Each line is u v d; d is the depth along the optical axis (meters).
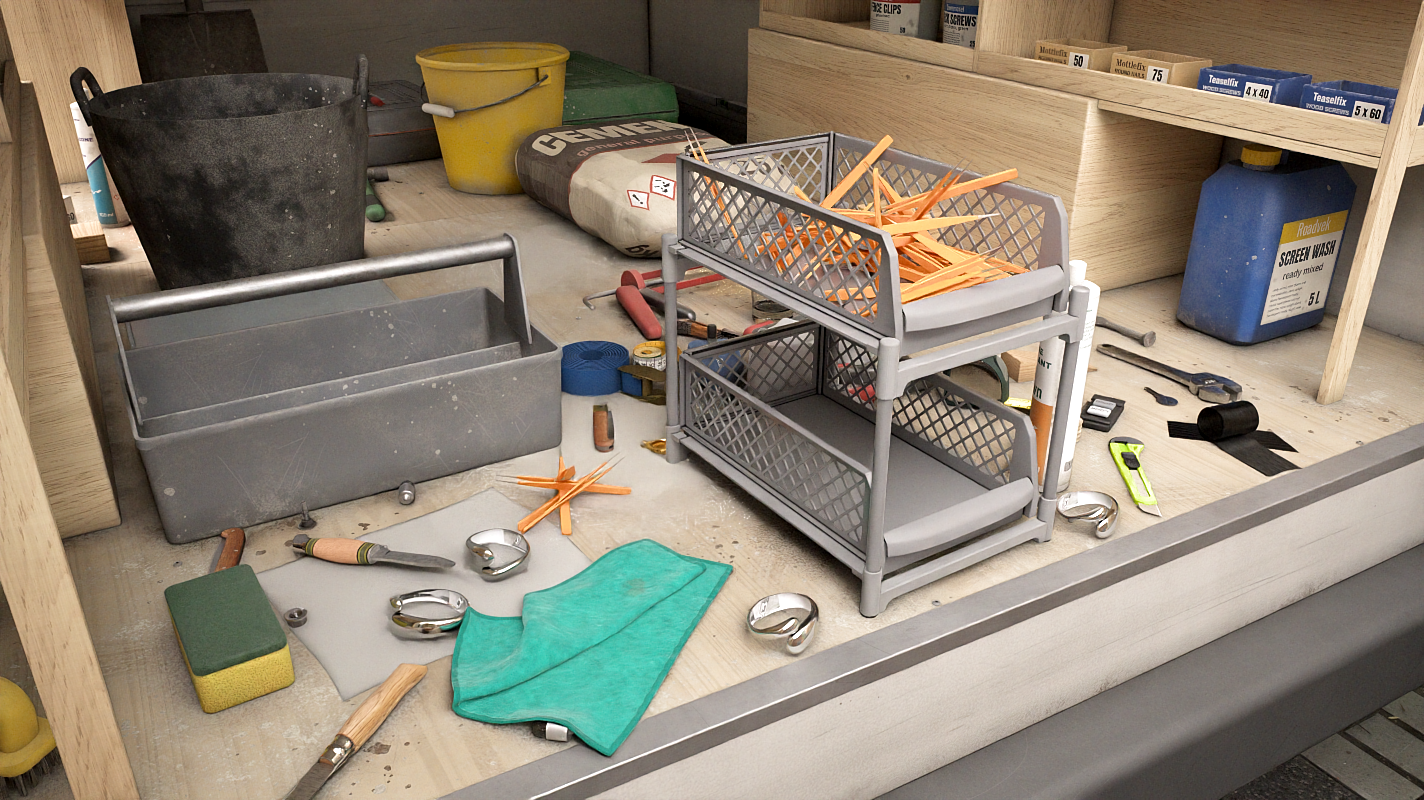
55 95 2.233
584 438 1.259
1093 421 1.279
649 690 0.868
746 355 1.481
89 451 1.051
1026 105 1.637
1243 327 1.486
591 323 1.586
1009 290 0.908
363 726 0.812
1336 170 1.464
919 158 1.065
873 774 0.965
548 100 2.172
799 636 0.904
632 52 3.296
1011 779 1.004
